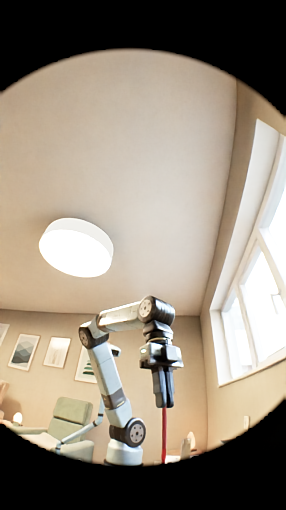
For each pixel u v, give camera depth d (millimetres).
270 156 825
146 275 2281
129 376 2648
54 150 1218
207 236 1684
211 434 1749
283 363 623
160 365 400
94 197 1493
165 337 445
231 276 1625
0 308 3988
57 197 1526
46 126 1094
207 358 2322
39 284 2787
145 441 2051
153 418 2227
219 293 1869
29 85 892
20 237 1976
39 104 988
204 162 1181
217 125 996
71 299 3071
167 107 961
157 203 1474
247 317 1369
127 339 3027
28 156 1261
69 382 2733
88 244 1665
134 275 2310
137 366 2721
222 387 1528
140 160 1225
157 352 413
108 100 962
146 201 1471
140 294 2676
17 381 2855
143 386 2521
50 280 2647
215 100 894
